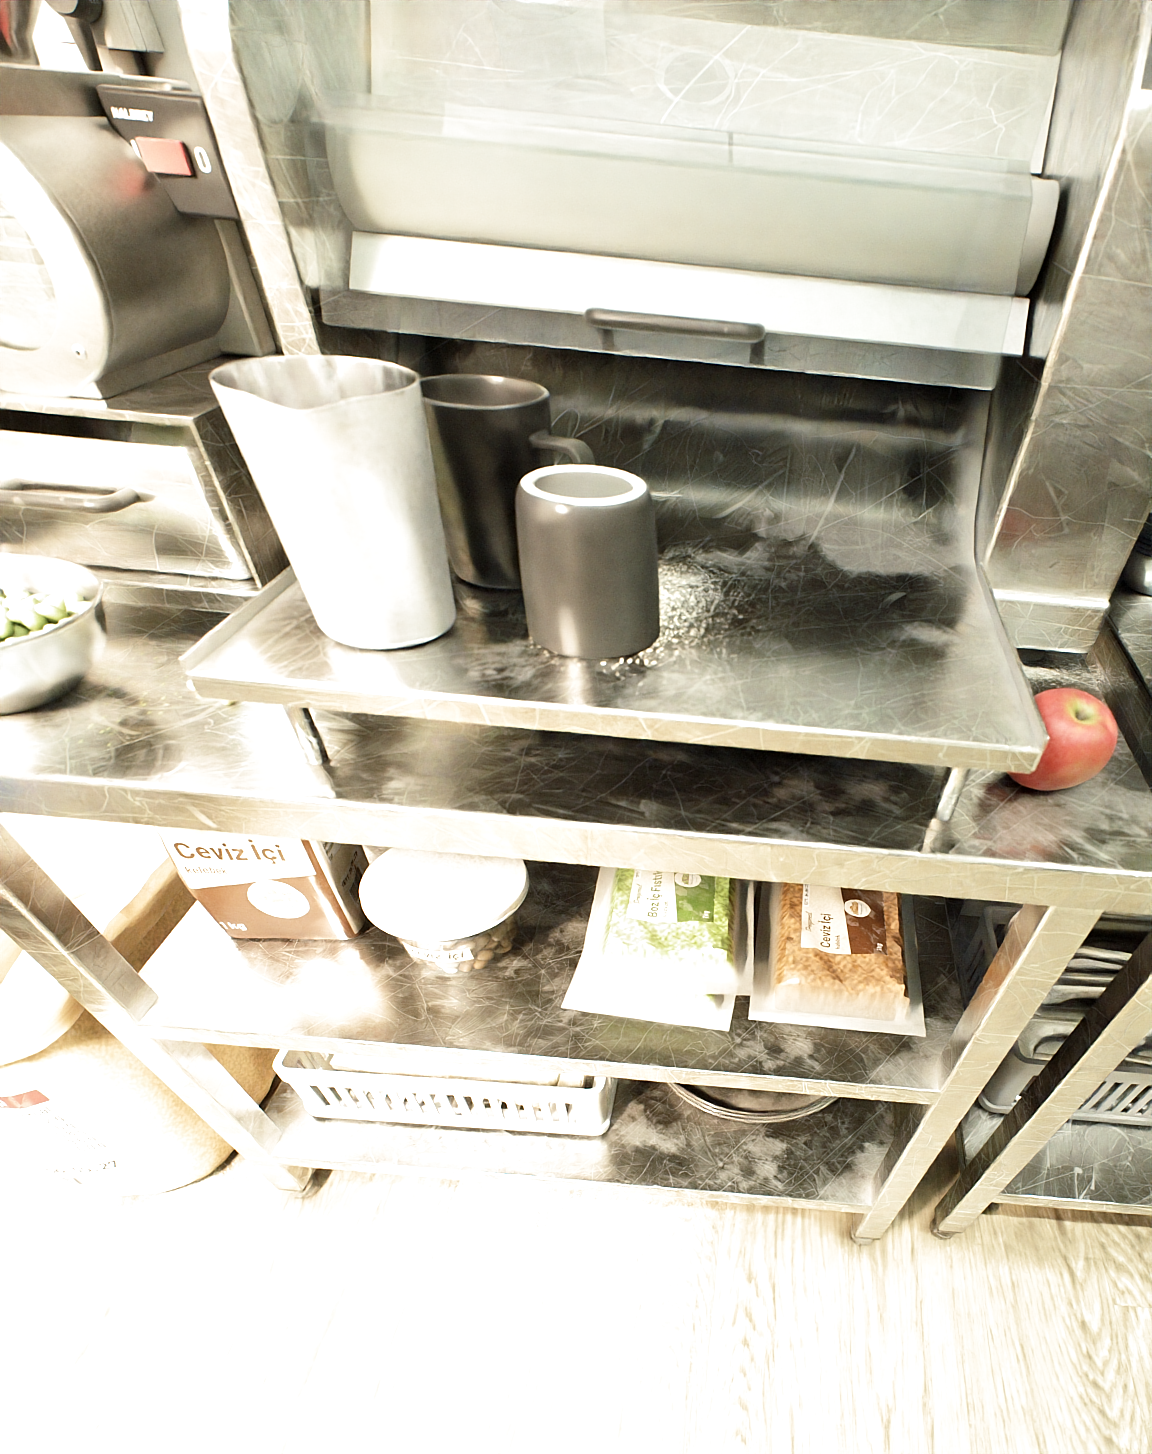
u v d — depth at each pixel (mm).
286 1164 1011
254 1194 1122
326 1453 916
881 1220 1038
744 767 524
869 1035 797
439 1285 1055
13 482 532
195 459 520
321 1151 1003
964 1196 1013
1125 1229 1179
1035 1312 1085
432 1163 1002
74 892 1086
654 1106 1083
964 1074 723
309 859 737
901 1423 980
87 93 471
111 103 475
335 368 403
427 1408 955
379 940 839
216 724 515
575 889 915
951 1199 1062
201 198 507
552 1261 1087
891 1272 1110
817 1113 1093
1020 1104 859
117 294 473
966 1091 748
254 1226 1091
